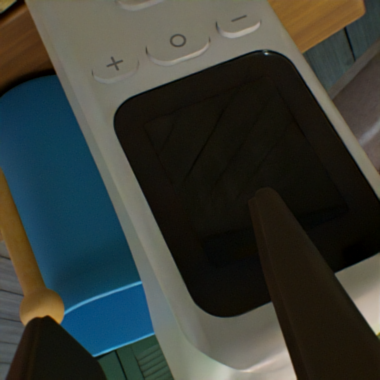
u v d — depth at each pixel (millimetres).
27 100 261
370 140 1333
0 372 2917
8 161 254
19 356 78
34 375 75
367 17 1765
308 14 315
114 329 276
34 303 187
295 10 308
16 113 260
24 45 255
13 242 198
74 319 274
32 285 192
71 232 230
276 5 299
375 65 1305
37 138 251
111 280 221
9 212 203
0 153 259
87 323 275
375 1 1717
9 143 256
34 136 252
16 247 197
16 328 2567
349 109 1352
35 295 188
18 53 257
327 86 1989
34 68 268
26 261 195
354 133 1347
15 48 254
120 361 3011
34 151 249
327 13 321
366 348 51
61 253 227
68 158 247
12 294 2292
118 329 277
